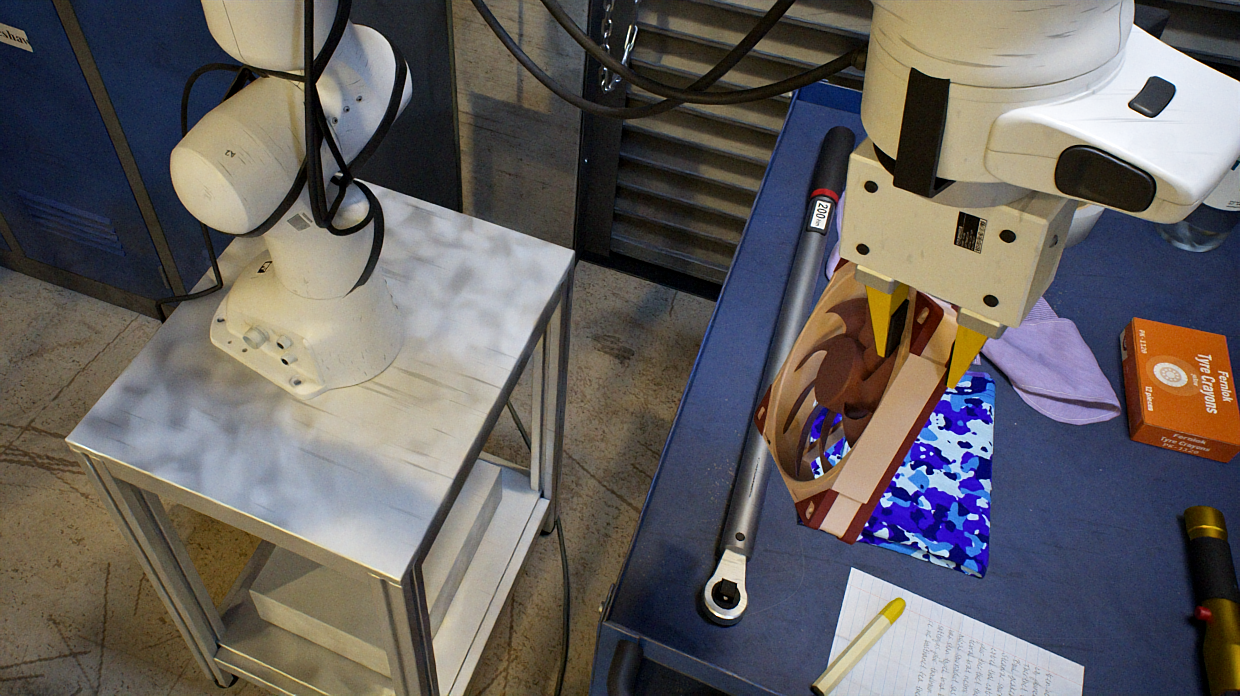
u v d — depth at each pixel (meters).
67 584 1.827
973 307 0.497
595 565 1.839
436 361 1.226
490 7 1.833
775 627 0.910
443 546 1.594
